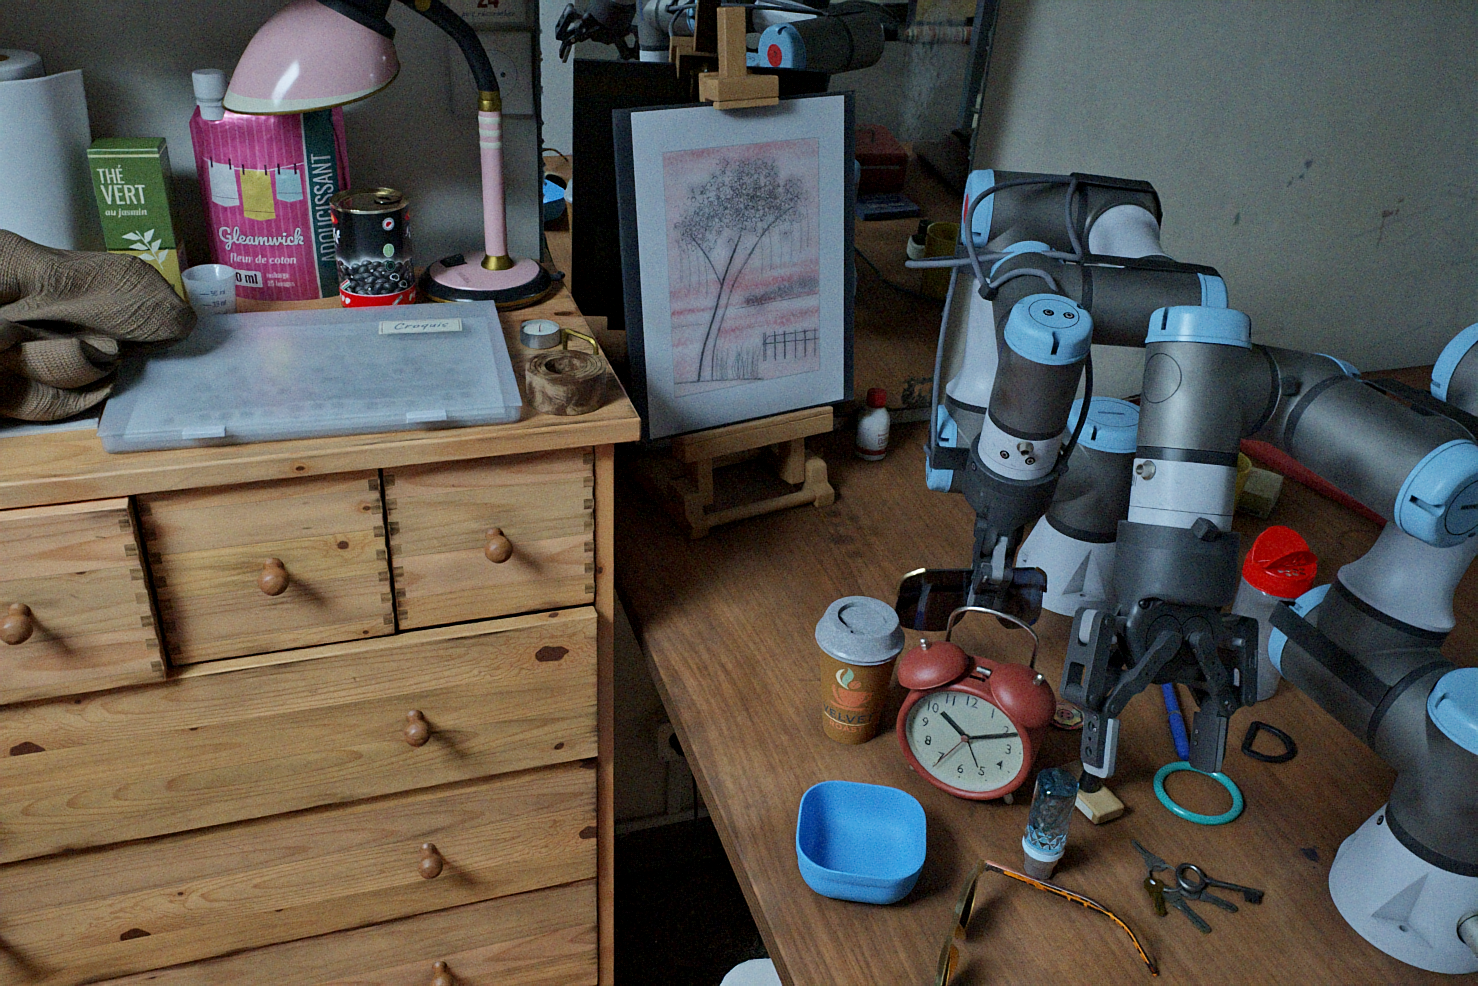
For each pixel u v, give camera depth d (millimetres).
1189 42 1565
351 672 1131
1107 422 1258
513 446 1069
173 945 1231
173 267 1221
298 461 1015
